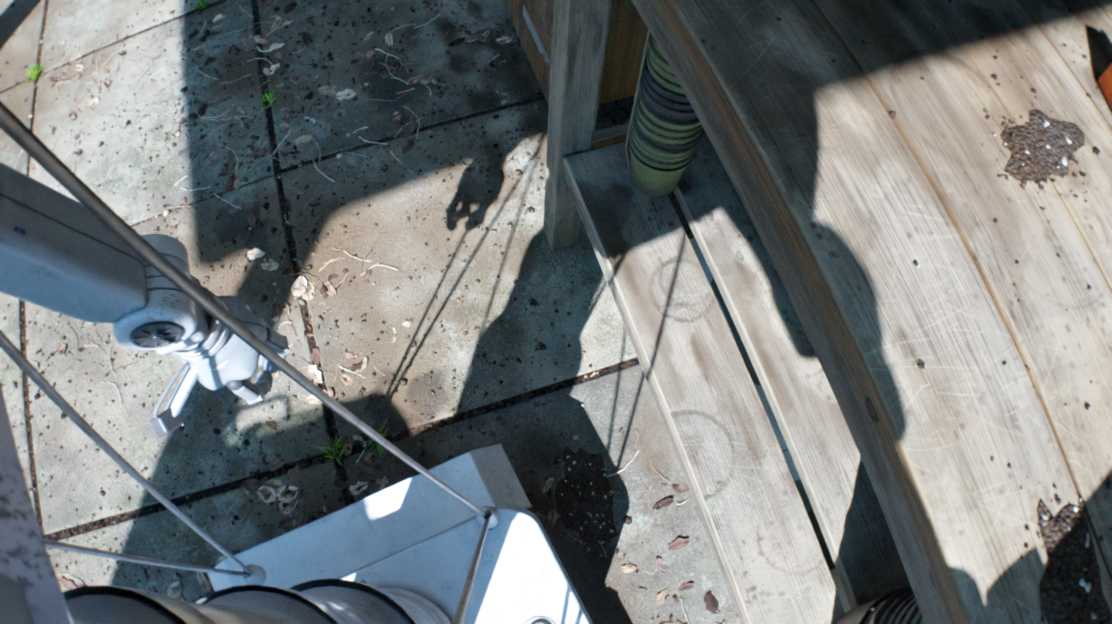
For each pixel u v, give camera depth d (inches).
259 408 46.70
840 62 19.18
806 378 36.44
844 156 17.91
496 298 50.34
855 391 18.04
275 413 46.62
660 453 46.61
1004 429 15.27
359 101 56.34
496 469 41.53
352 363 48.19
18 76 57.76
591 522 44.70
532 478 45.81
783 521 33.65
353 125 55.42
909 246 16.99
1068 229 17.52
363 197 52.95
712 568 43.98
